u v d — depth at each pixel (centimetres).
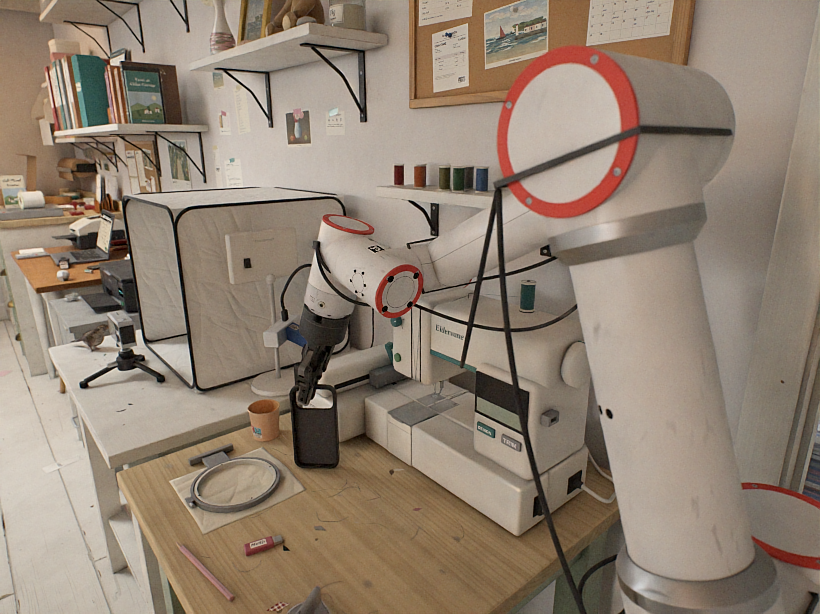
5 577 166.3
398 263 70.5
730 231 73.5
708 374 38.3
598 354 40.7
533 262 100.1
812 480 211.8
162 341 154.4
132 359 129.4
